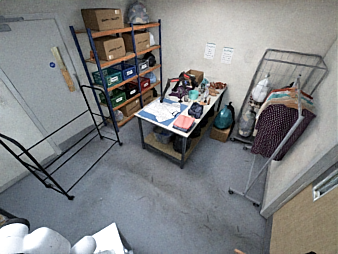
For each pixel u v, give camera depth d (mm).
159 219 2081
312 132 1678
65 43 2334
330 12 2056
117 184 2461
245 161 2854
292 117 1721
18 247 576
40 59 2162
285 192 1705
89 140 3207
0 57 1835
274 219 1880
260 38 2600
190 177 2579
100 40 2473
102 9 2259
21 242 595
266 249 1761
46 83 2327
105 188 2406
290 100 1715
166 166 2741
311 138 1643
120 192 2361
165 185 2461
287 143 1903
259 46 2668
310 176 1437
